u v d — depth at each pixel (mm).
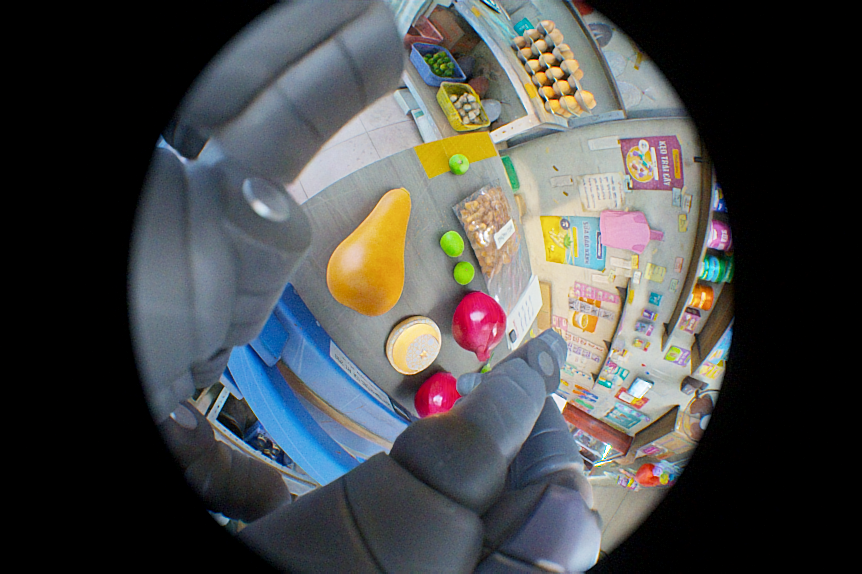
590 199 635
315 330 129
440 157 189
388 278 122
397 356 196
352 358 181
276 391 63
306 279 143
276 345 74
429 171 186
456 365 269
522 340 376
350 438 136
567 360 1457
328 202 140
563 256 1021
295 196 618
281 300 95
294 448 55
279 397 62
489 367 298
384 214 136
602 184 520
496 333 187
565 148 586
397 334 194
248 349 59
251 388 54
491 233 211
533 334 405
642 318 551
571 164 618
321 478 55
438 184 196
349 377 134
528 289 332
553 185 798
